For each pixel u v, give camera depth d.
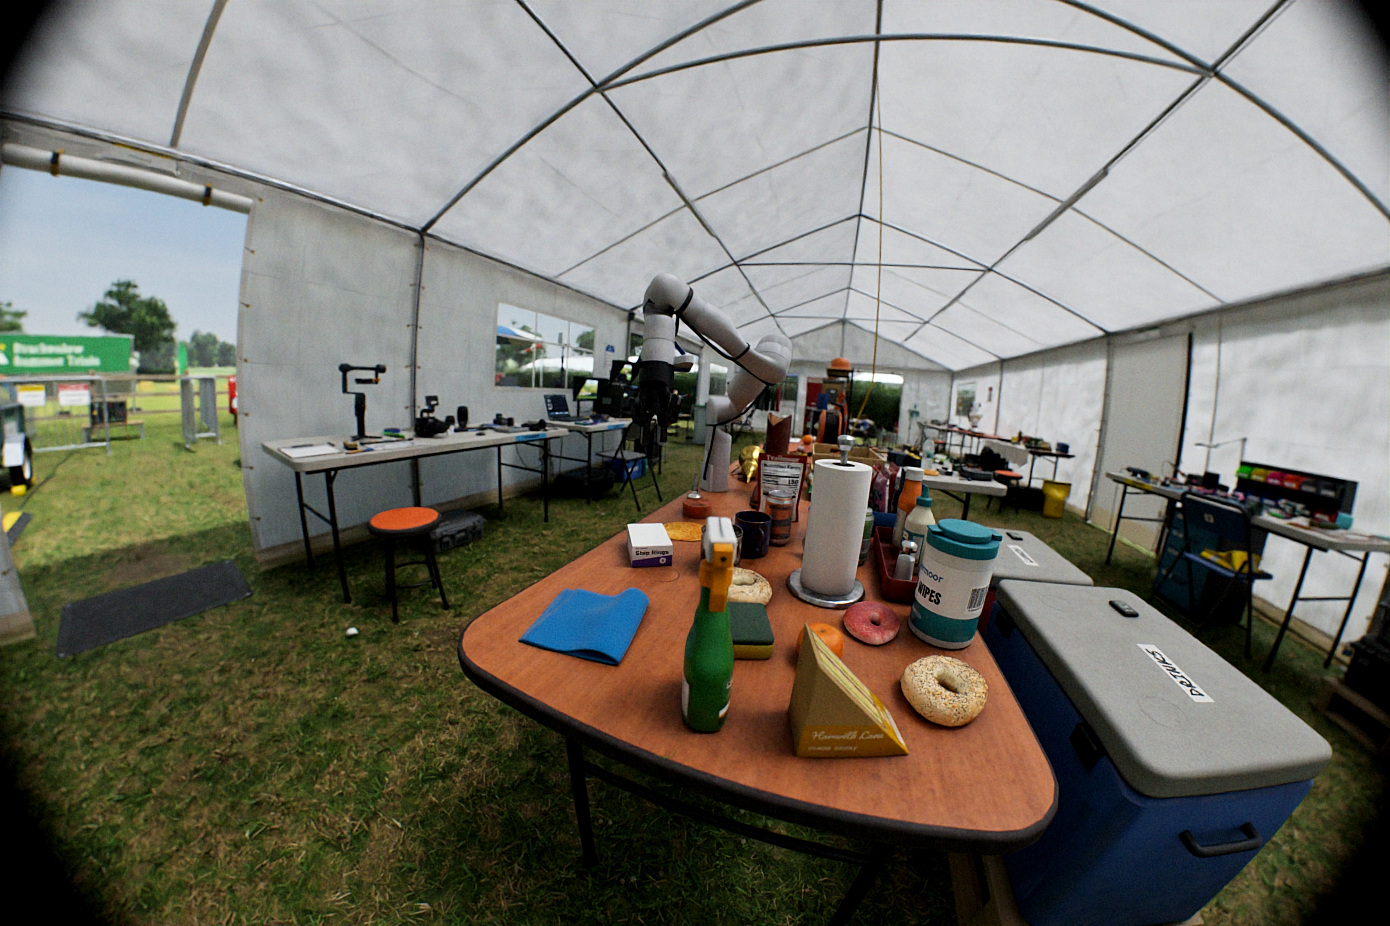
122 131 0.523
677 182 2.637
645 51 1.508
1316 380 0.890
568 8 1.164
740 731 0.332
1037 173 1.913
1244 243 1.113
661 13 1.310
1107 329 3.032
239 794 0.447
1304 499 0.922
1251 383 1.367
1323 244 0.681
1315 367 0.892
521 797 0.738
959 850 0.199
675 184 2.594
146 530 1.302
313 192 1.439
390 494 2.194
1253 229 1.004
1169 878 0.181
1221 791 0.170
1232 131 0.747
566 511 3.074
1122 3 0.682
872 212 3.770
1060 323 3.578
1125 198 1.575
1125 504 2.640
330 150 1.299
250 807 0.435
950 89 1.700
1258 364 1.305
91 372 2.832
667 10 1.300
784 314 7.617
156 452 2.804
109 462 2.077
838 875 0.584
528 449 3.492
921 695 0.342
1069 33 0.959
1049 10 0.922
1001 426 5.741
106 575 0.822
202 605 0.987
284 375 1.502
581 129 1.912
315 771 0.610
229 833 0.352
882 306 6.903
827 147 2.626
